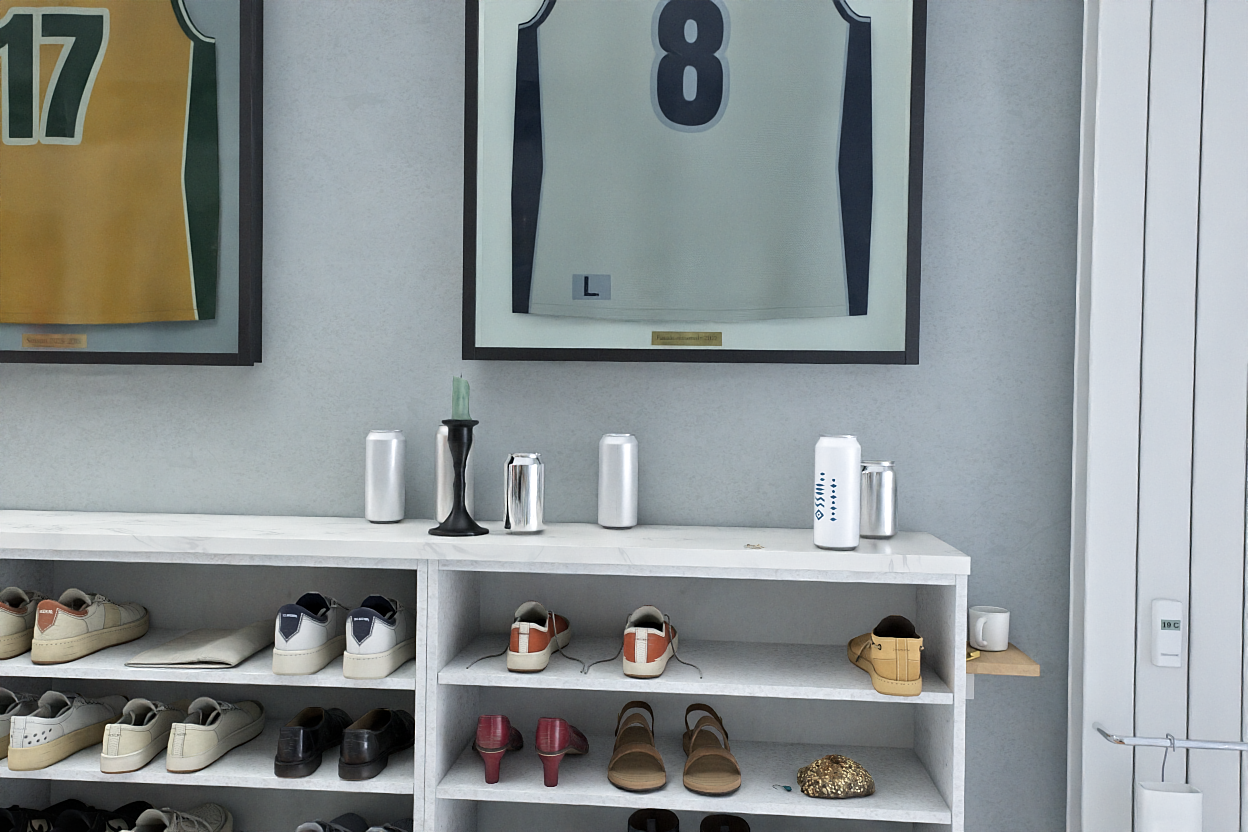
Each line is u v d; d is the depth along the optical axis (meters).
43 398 1.820
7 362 1.759
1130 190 1.538
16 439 1.825
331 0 1.764
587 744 1.637
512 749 1.601
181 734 1.509
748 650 1.642
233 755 1.592
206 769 1.530
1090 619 1.551
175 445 1.800
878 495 1.562
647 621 1.630
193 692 1.790
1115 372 1.543
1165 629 1.520
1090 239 1.605
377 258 1.763
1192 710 1.540
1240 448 1.529
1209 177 1.528
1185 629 1.539
